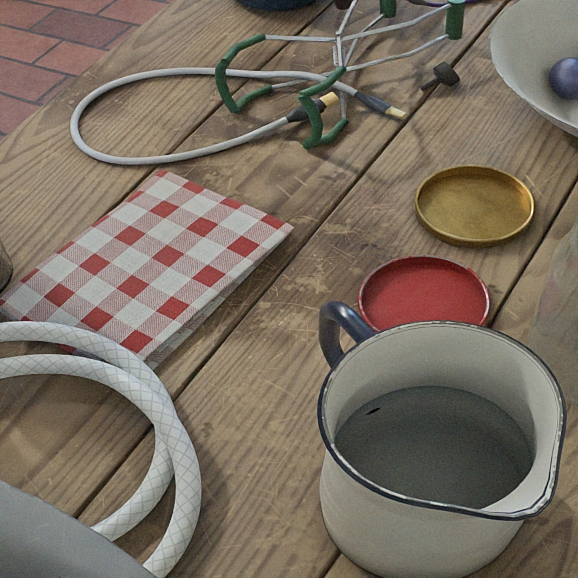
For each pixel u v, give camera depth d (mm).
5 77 2131
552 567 471
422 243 626
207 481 521
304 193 663
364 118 711
